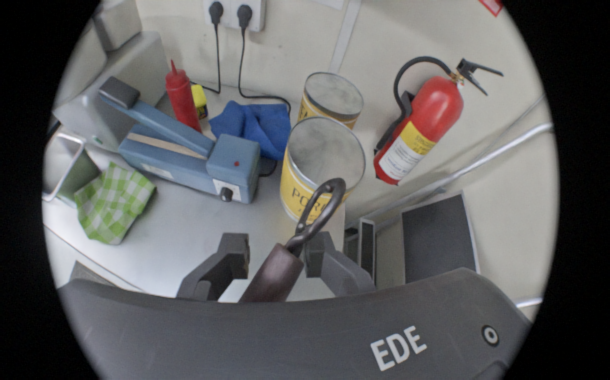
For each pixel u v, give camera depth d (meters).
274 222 0.407
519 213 0.379
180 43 0.458
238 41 0.455
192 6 0.370
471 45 0.318
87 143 0.372
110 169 0.351
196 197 0.392
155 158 0.330
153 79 0.414
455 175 0.561
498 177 0.478
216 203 0.397
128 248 0.305
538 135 0.327
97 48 0.234
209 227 0.371
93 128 0.288
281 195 0.416
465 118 0.485
